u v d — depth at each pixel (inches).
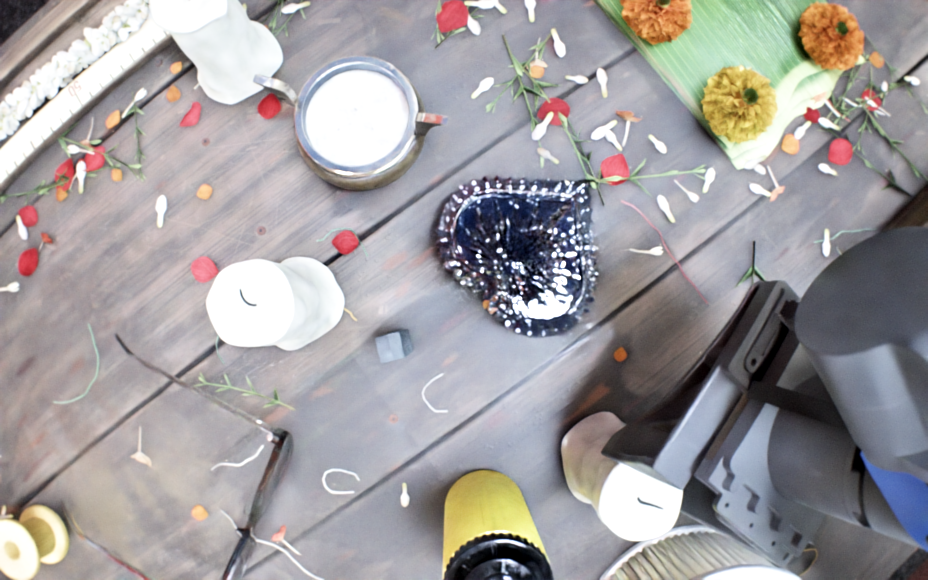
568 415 17.80
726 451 10.55
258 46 16.45
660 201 17.81
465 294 17.88
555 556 17.74
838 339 6.87
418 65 18.01
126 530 17.70
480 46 18.03
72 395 17.77
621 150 17.99
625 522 13.44
